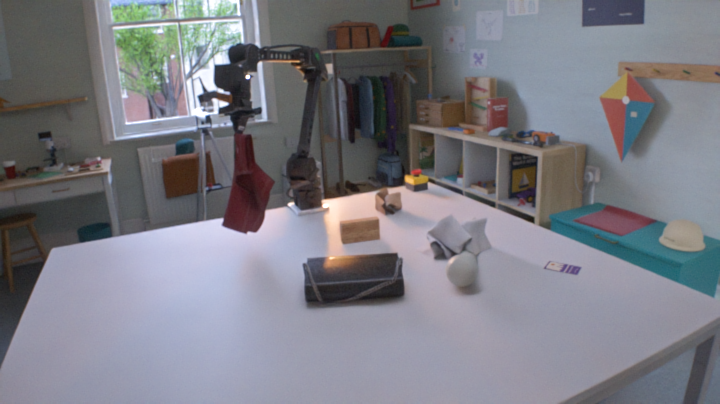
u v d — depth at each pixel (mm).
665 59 2270
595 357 847
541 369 829
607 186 2751
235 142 1355
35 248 3444
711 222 2195
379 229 1469
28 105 3068
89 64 3341
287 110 4091
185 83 3816
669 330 903
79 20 3236
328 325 1017
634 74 2436
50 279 1288
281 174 4207
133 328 1028
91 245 1541
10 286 2957
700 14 2051
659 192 2442
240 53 1332
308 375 855
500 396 770
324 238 1510
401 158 4694
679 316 947
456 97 3937
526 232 1467
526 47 3135
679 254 2017
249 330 1010
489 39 3444
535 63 3092
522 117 3296
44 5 3105
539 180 2730
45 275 1315
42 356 919
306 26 3982
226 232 1606
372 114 3988
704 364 995
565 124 2961
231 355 922
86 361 905
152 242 1545
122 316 1080
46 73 3224
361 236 1460
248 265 1337
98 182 3048
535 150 2718
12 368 875
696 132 2194
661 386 1839
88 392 812
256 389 821
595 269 1192
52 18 3151
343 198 1920
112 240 1579
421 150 3973
